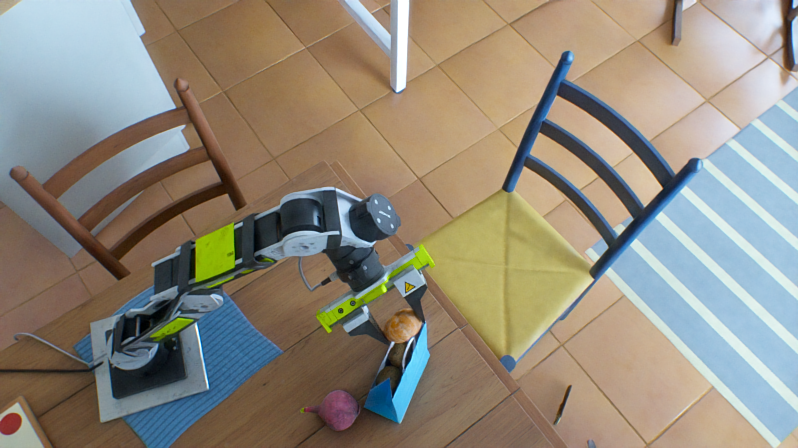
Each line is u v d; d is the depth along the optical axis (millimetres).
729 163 2369
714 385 1993
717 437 1924
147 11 2652
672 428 1933
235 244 840
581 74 2553
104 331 1246
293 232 797
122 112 1955
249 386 1215
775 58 2615
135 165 2148
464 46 2606
